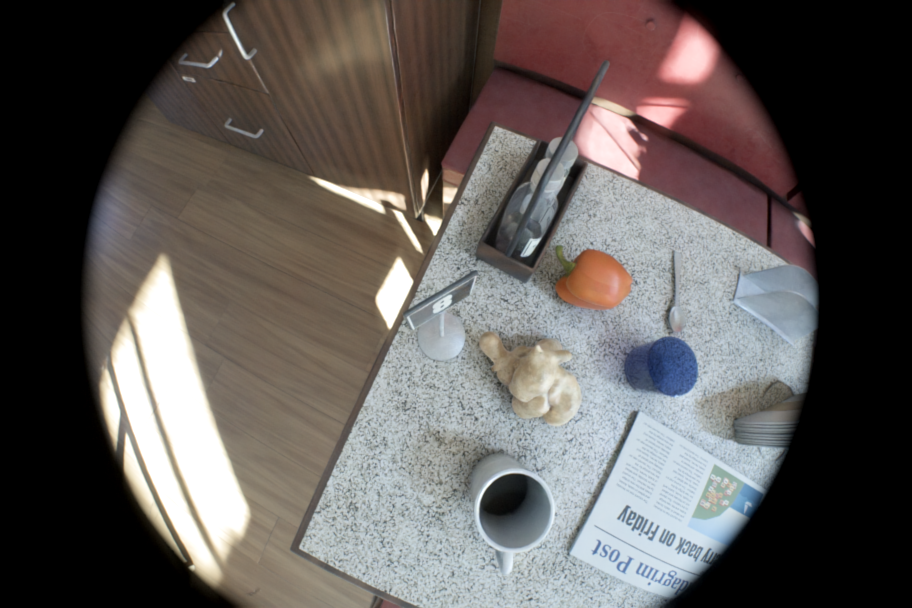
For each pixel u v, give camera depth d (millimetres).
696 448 393
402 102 708
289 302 1200
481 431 405
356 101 741
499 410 412
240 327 1171
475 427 406
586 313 448
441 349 425
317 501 379
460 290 253
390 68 609
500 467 321
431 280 456
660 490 379
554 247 473
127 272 1218
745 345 440
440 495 384
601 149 864
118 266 1224
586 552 360
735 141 736
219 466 1040
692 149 895
